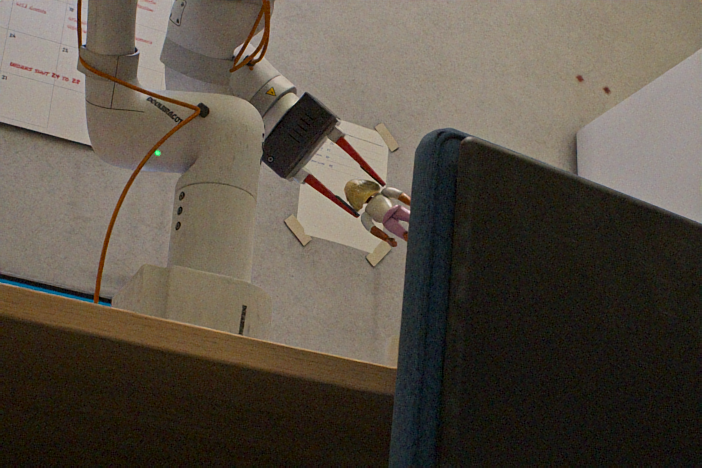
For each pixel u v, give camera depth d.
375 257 2.072
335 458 1.296
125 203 1.899
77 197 1.866
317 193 2.059
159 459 1.337
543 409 0.991
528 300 1.007
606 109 2.429
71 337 0.993
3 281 1.575
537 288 1.015
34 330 0.983
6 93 1.860
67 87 1.911
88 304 0.993
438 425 0.961
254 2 1.359
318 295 2.002
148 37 2.007
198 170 1.257
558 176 1.055
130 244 1.881
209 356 1.027
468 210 0.995
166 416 1.184
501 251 1.003
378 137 2.153
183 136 1.272
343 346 1.993
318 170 2.075
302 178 1.439
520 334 0.995
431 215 1.011
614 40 2.503
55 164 1.866
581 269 1.046
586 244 1.055
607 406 1.029
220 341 1.036
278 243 1.999
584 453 1.004
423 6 2.298
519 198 1.025
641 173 2.153
